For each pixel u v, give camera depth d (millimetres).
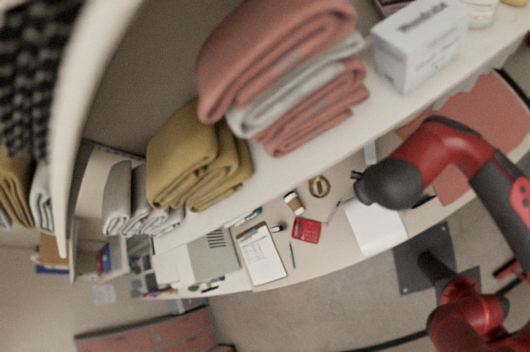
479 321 196
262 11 166
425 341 729
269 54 170
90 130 419
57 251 557
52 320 707
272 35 153
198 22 321
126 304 1493
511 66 620
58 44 69
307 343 1357
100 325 1095
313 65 204
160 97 452
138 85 390
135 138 534
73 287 1103
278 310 1629
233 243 1034
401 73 215
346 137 306
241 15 199
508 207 116
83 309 1056
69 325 825
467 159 180
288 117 280
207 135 300
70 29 66
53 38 61
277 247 868
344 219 729
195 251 782
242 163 381
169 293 1253
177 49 358
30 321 504
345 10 136
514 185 110
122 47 290
